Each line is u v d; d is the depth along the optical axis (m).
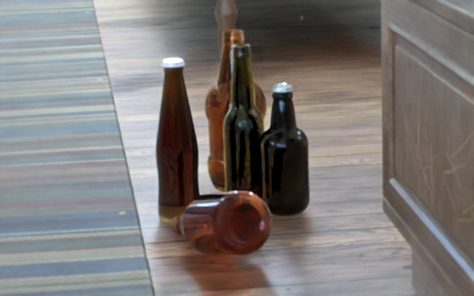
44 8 4.027
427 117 1.378
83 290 1.663
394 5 1.516
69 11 3.951
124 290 1.659
